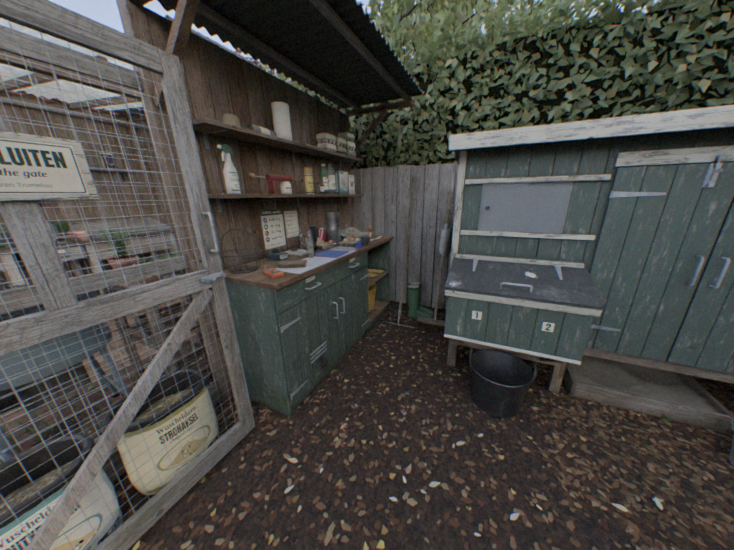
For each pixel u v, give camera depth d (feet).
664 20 6.107
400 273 9.828
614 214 4.288
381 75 6.044
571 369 6.067
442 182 8.255
